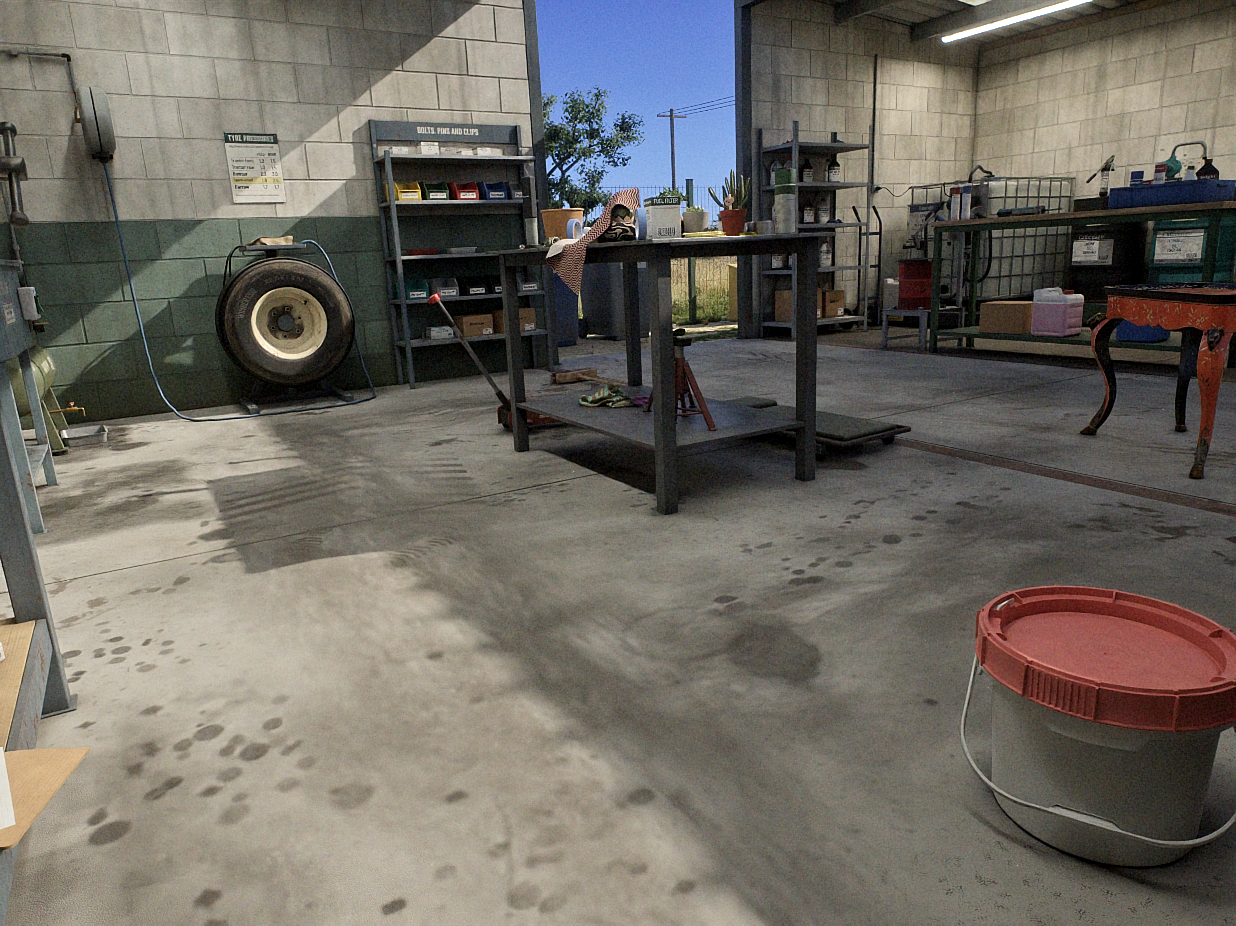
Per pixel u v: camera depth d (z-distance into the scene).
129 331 4.777
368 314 5.462
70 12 4.368
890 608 1.829
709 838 1.141
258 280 4.662
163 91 4.645
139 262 4.740
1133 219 4.599
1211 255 4.302
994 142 8.305
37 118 4.379
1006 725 1.123
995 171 8.348
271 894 1.078
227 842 1.181
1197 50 6.675
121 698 1.602
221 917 1.044
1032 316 5.283
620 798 1.235
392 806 1.242
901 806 1.187
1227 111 6.569
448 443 3.726
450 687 1.582
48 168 4.443
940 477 2.814
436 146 5.371
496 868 1.105
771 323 7.337
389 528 2.560
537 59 5.733
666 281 2.396
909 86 7.886
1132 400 3.925
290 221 5.110
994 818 1.153
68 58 4.364
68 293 4.592
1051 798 1.073
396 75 5.273
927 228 7.260
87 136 4.194
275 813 1.239
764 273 7.307
